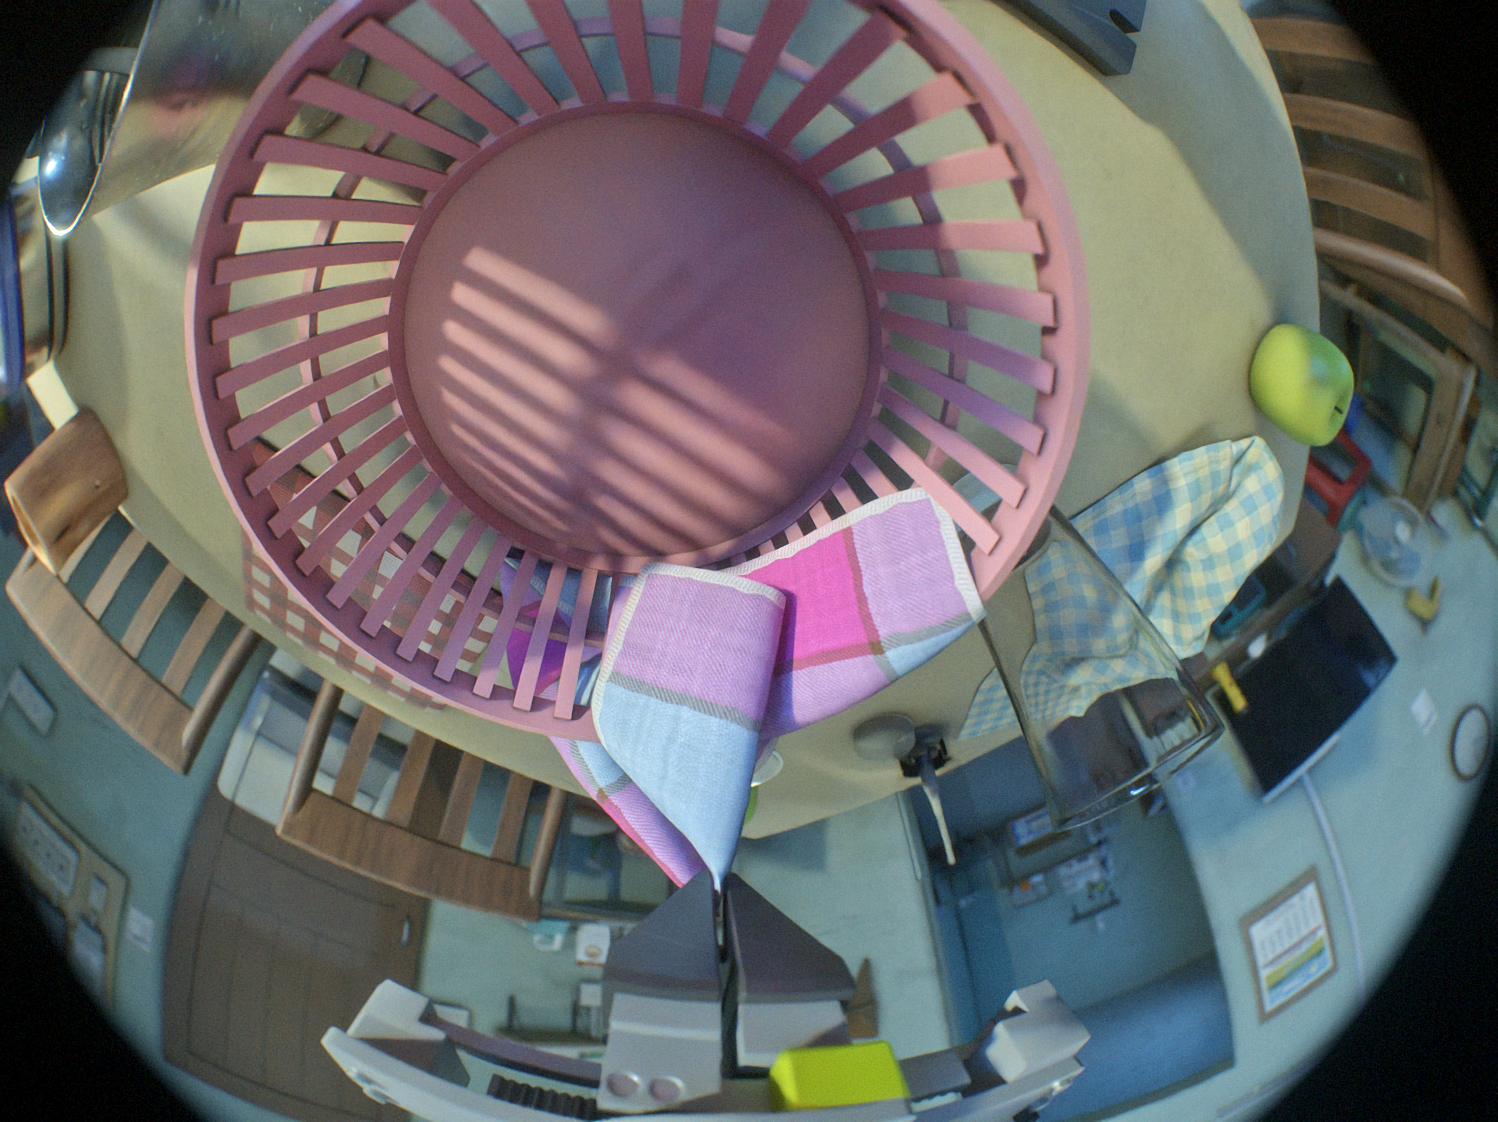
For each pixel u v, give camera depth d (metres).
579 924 1.431
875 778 0.411
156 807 0.549
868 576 0.141
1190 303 0.129
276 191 0.088
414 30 0.067
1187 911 2.068
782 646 0.161
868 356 0.150
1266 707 0.759
